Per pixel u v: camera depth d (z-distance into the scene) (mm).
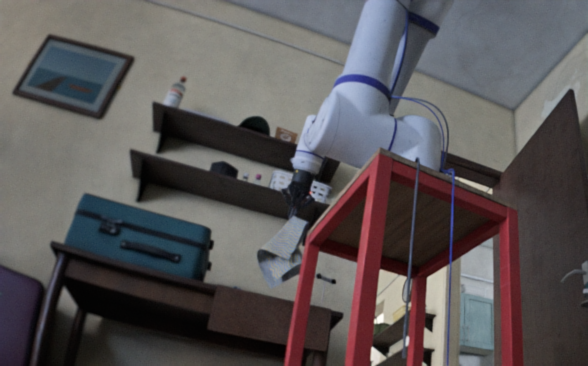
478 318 4894
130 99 2142
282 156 2362
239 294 1536
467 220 1157
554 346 2193
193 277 1526
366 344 754
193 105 2329
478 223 1169
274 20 2860
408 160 971
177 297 1464
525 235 2724
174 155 2167
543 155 2707
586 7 2841
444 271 4080
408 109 3114
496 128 3480
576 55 3066
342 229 1197
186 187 2088
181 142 2213
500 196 3254
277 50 2772
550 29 3000
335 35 3027
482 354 4950
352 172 2679
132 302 1653
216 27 2606
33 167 1720
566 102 2563
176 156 2171
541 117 3275
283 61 2760
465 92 3483
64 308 1611
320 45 2967
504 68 3301
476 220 1157
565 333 2129
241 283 2097
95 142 1957
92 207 1409
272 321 1555
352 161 1167
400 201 1084
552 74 3289
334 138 1105
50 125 1837
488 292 5373
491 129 3447
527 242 2682
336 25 2956
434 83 3356
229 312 1491
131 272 1396
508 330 961
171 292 1459
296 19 2896
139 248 1432
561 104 2616
